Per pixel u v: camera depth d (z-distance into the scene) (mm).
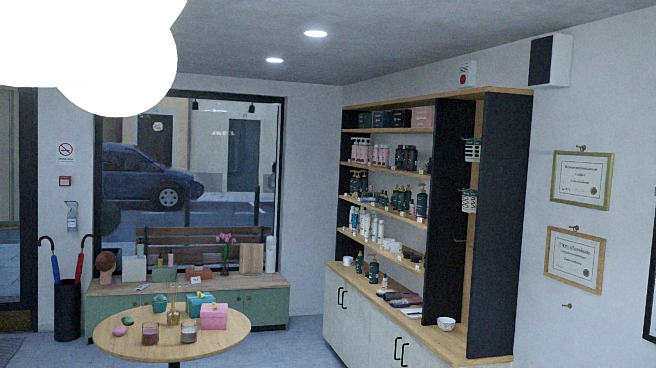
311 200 5016
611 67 2005
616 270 1966
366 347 3441
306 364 3990
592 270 2064
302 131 4922
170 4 240
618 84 1973
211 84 4621
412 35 2528
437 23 2256
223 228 5204
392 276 3855
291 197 4951
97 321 4138
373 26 2372
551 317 2287
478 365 2470
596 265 2046
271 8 2128
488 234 2415
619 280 1952
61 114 4273
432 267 2855
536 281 2382
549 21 2130
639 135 1882
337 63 3557
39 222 4300
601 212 2038
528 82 2298
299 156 4937
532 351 2399
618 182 1965
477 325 2446
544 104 2353
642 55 1876
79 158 4347
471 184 2868
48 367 3741
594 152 2055
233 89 4685
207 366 3877
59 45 211
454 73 3085
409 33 2486
